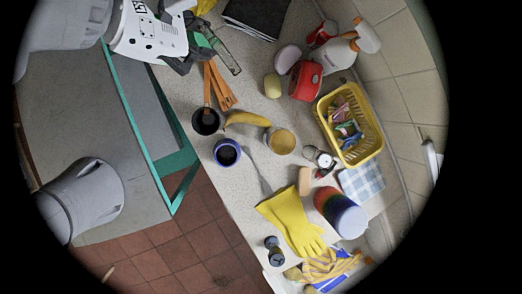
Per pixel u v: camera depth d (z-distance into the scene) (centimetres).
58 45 16.5
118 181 58.9
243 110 63.2
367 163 61.9
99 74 60.9
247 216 62.5
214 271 150.3
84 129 60.6
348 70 63.5
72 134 60.5
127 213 60.0
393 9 38.2
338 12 55.9
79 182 48.5
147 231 151.1
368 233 82.1
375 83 56.2
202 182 152.0
